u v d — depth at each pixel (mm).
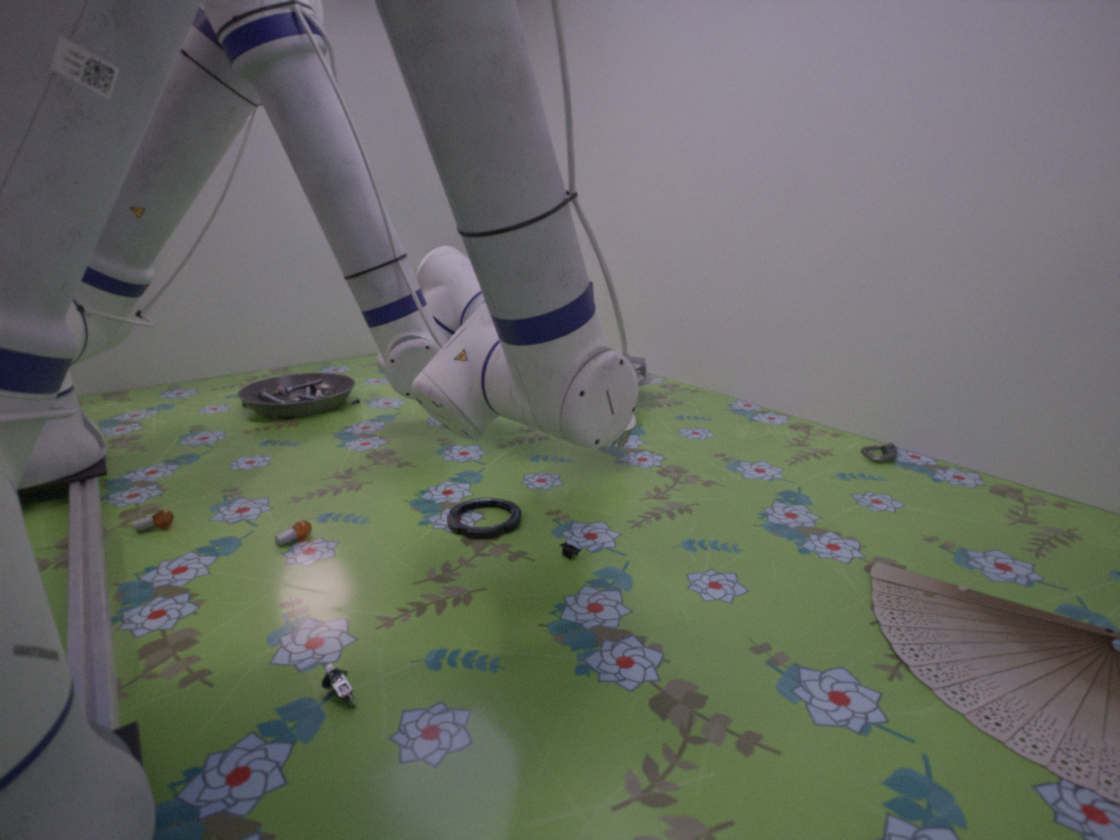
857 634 630
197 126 939
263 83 829
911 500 909
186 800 457
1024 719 522
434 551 779
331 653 604
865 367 1119
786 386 1259
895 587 689
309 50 829
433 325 989
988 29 881
